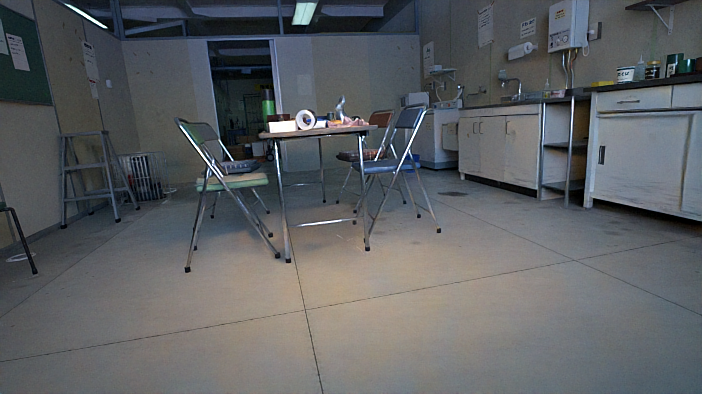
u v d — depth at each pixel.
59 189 3.003
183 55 4.941
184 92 5.037
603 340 1.071
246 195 3.881
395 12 6.505
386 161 2.301
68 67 3.350
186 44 4.922
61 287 1.746
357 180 4.360
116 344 1.229
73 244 2.475
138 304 1.518
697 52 2.049
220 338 1.229
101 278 1.830
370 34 5.478
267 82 13.687
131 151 4.701
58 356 1.177
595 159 2.355
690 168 1.791
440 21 4.957
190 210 3.320
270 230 2.493
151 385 1.014
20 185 2.530
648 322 1.140
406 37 5.616
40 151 2.801
